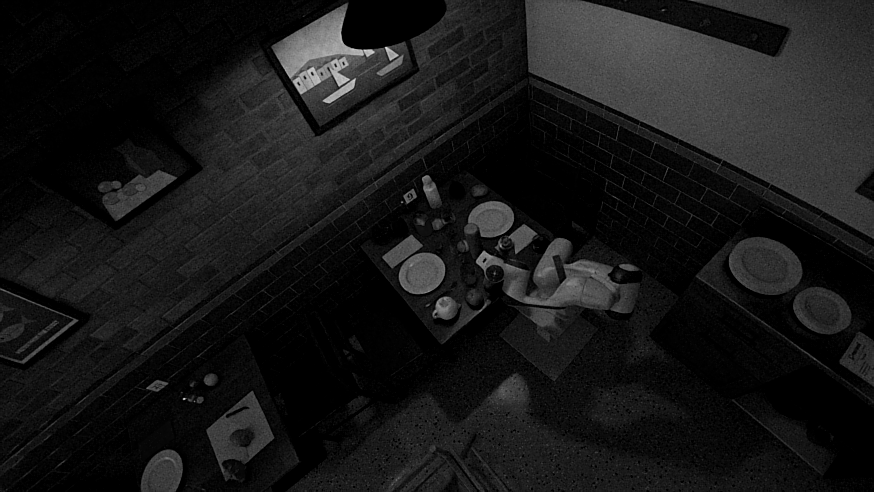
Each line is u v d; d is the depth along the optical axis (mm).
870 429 1290
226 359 1853
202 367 1860
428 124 1828
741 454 1723
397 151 1810
